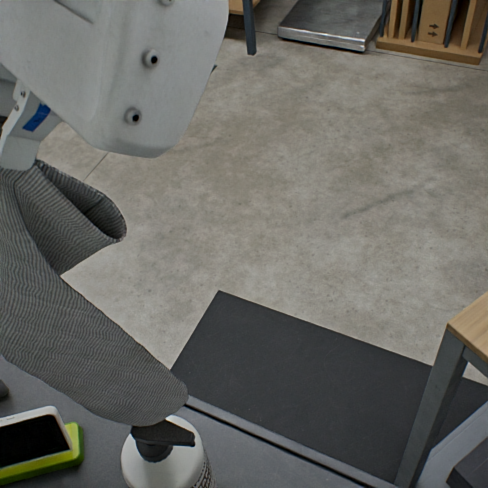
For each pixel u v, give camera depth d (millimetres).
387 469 1496
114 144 216
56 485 662
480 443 1271
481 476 1227
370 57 2673
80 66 220
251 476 647
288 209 2117
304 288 1887
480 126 2299
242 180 2238
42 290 363
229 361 1740
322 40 2720
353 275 1901
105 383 451
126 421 492
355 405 1614
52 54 234
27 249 336
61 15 231
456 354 848
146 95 211
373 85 2537
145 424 496
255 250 2009
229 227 2090
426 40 2628
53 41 234
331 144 2319
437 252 1926
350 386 1651
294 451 654
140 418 488
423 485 1322
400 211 2057
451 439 1394
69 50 226
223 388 1686
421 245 1951
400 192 2115
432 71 2558
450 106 2395
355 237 2002
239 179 2243
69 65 225
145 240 2090
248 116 2486
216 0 220
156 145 225
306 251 1984
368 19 2734
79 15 226
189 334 1819
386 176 2174
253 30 2692
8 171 303
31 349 405
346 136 2341
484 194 2068
